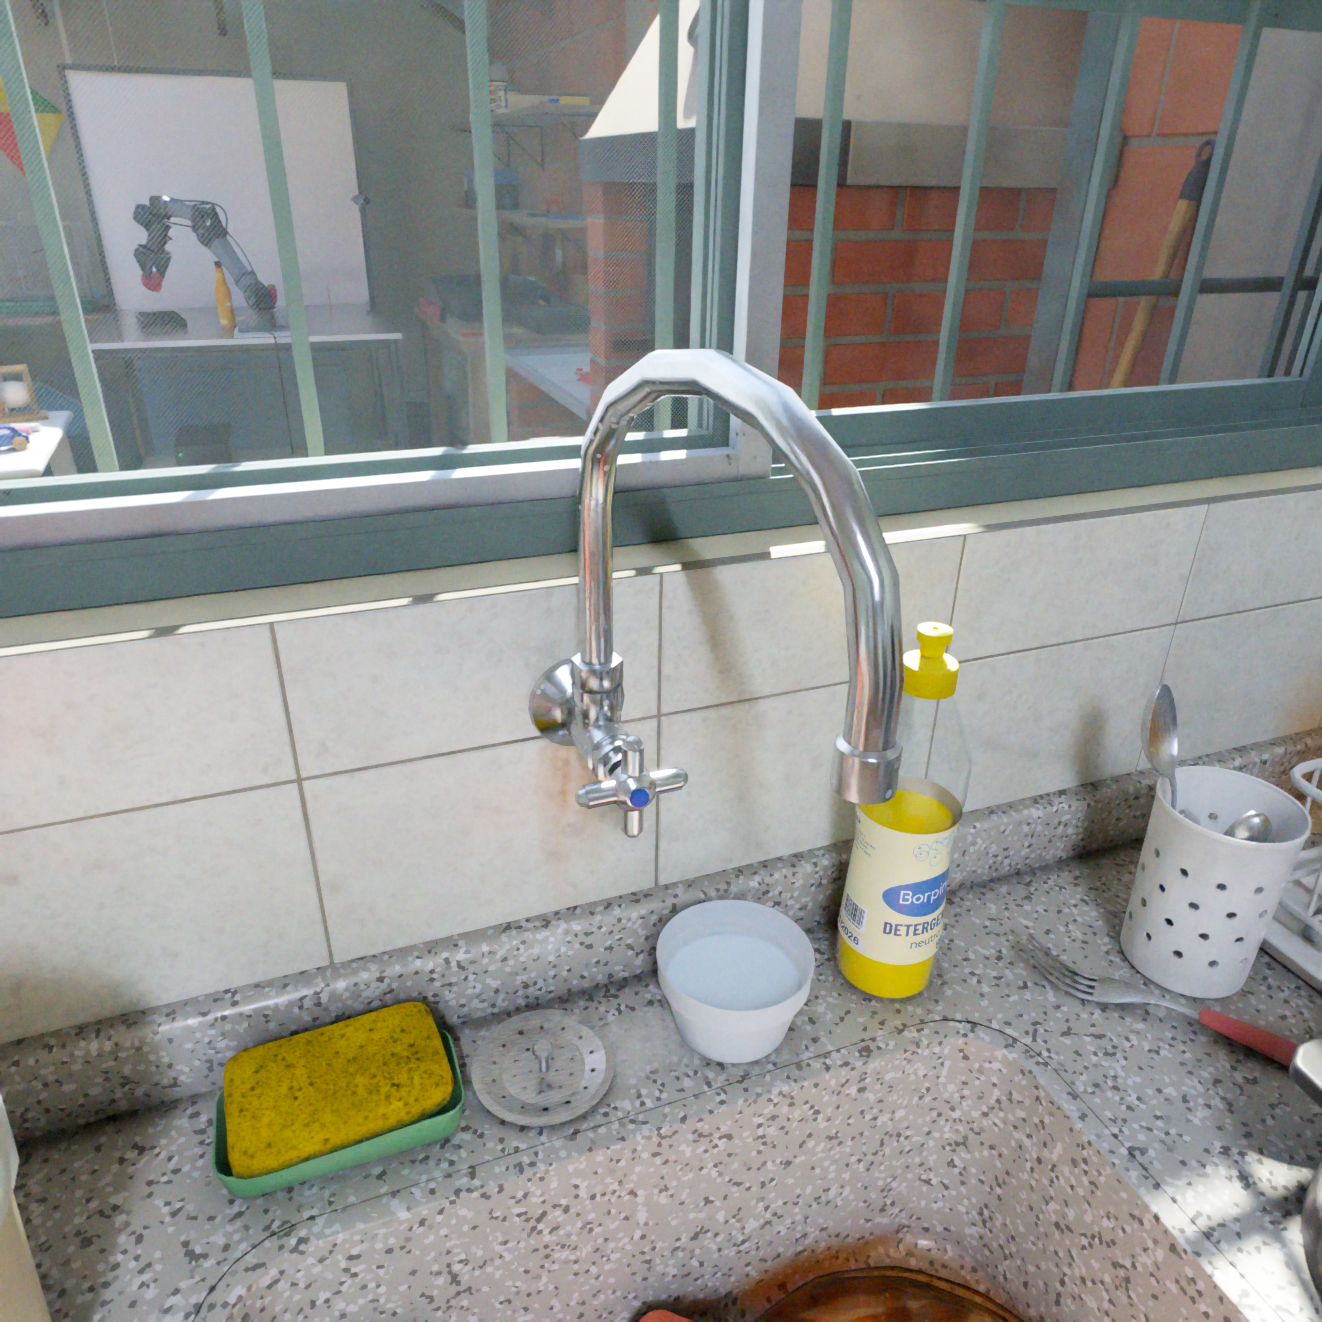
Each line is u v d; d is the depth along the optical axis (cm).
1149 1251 49.2
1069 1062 56.9
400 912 55.9
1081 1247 53.4
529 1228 51.5
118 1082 51.8
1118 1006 60.9
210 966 52.9
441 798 53.6
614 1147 51.8
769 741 60.5
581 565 46.2
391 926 56.1
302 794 50.7
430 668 50.1
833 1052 57.3
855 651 29.1
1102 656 68.3
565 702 52.2
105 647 43.9
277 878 52.1
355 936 55.5
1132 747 73.9
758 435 56.7
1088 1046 58.0
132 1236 46.9
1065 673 67.7
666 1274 56.6
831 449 29.4
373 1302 49.3
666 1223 55.2
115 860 48.4
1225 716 76.5
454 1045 57.4
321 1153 47.7
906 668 53.2
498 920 58.7
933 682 52.5
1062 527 61.8
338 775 50.9
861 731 29.8
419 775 52.5
